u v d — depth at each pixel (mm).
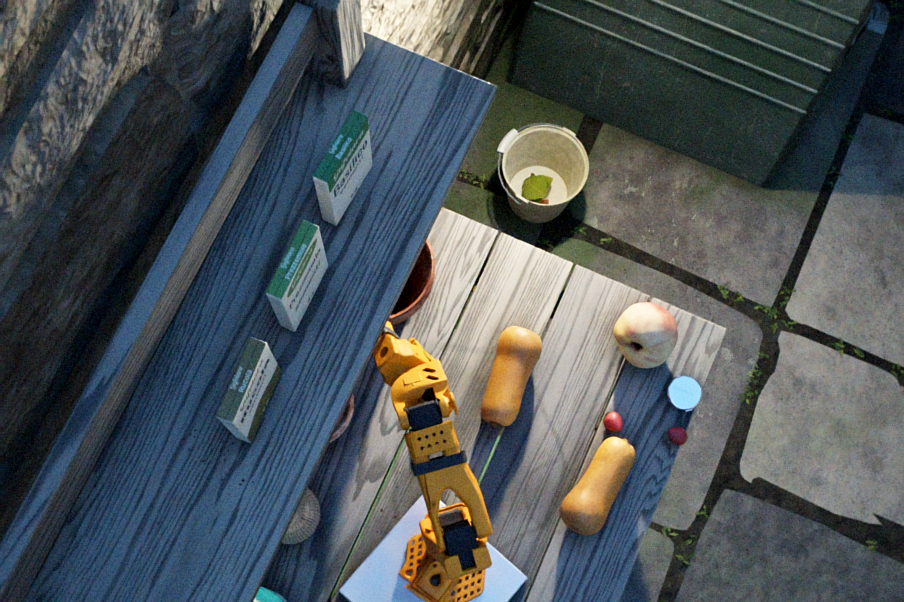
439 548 1216
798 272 2464
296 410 1090
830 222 2494
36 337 875
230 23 986
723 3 2019
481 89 1181
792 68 2100
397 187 1151
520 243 1573
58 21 735
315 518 1412
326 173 1030
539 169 2505
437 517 1214
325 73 1160
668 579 2291
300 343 1107
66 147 795
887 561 2308
